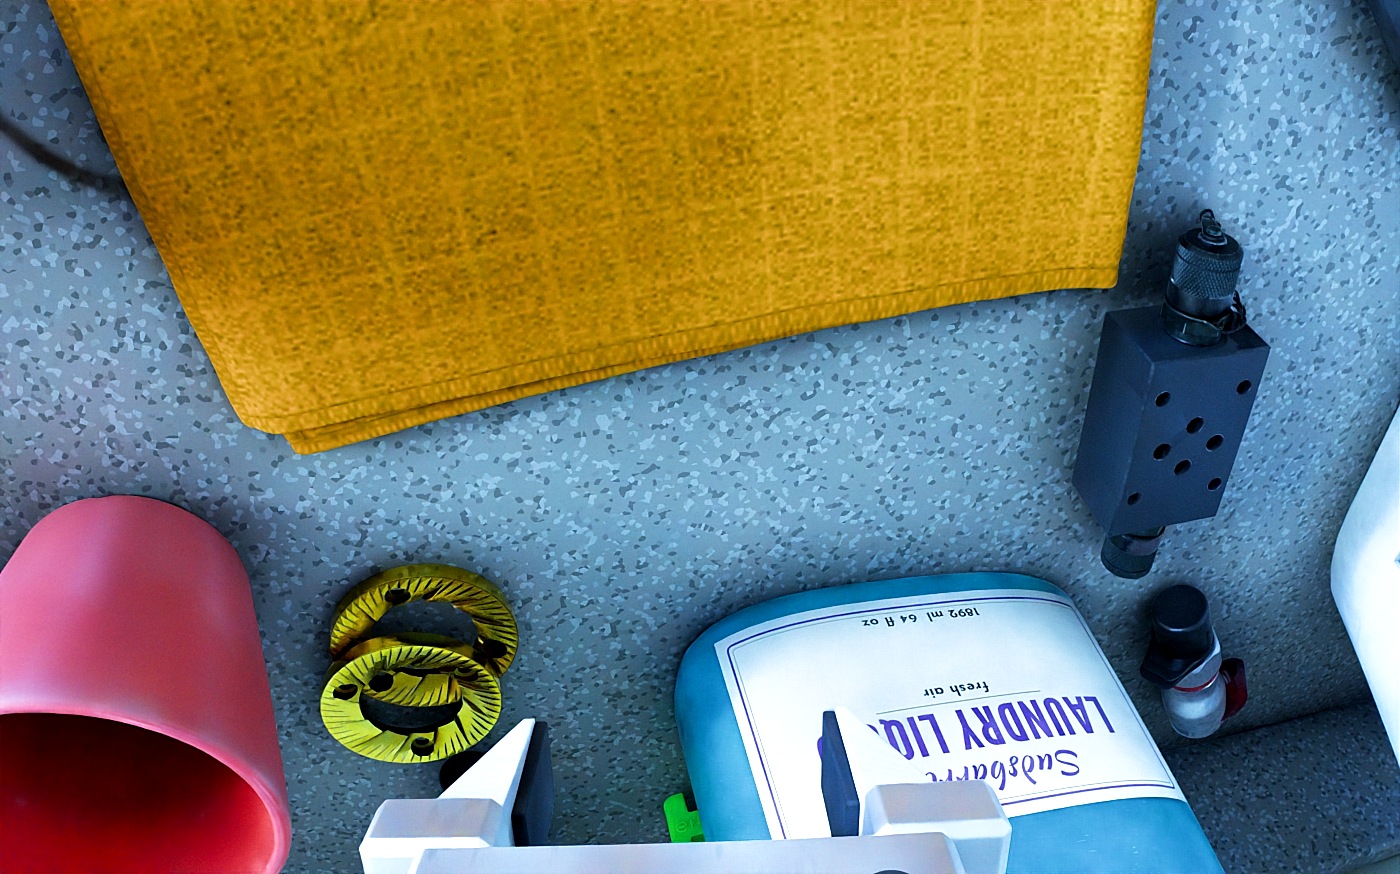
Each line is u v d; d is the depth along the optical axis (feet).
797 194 0.802
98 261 0.779
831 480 1.105
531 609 1.176
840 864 0.354
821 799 1.031
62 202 0.733
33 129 0.683
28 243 0.751
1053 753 1.049
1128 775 1.041
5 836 0.920
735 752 1.114
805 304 0.884
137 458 0.931
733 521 1.127
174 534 0.936
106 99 0.647
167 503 0.968
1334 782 1.585
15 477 0.915
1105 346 1.003
